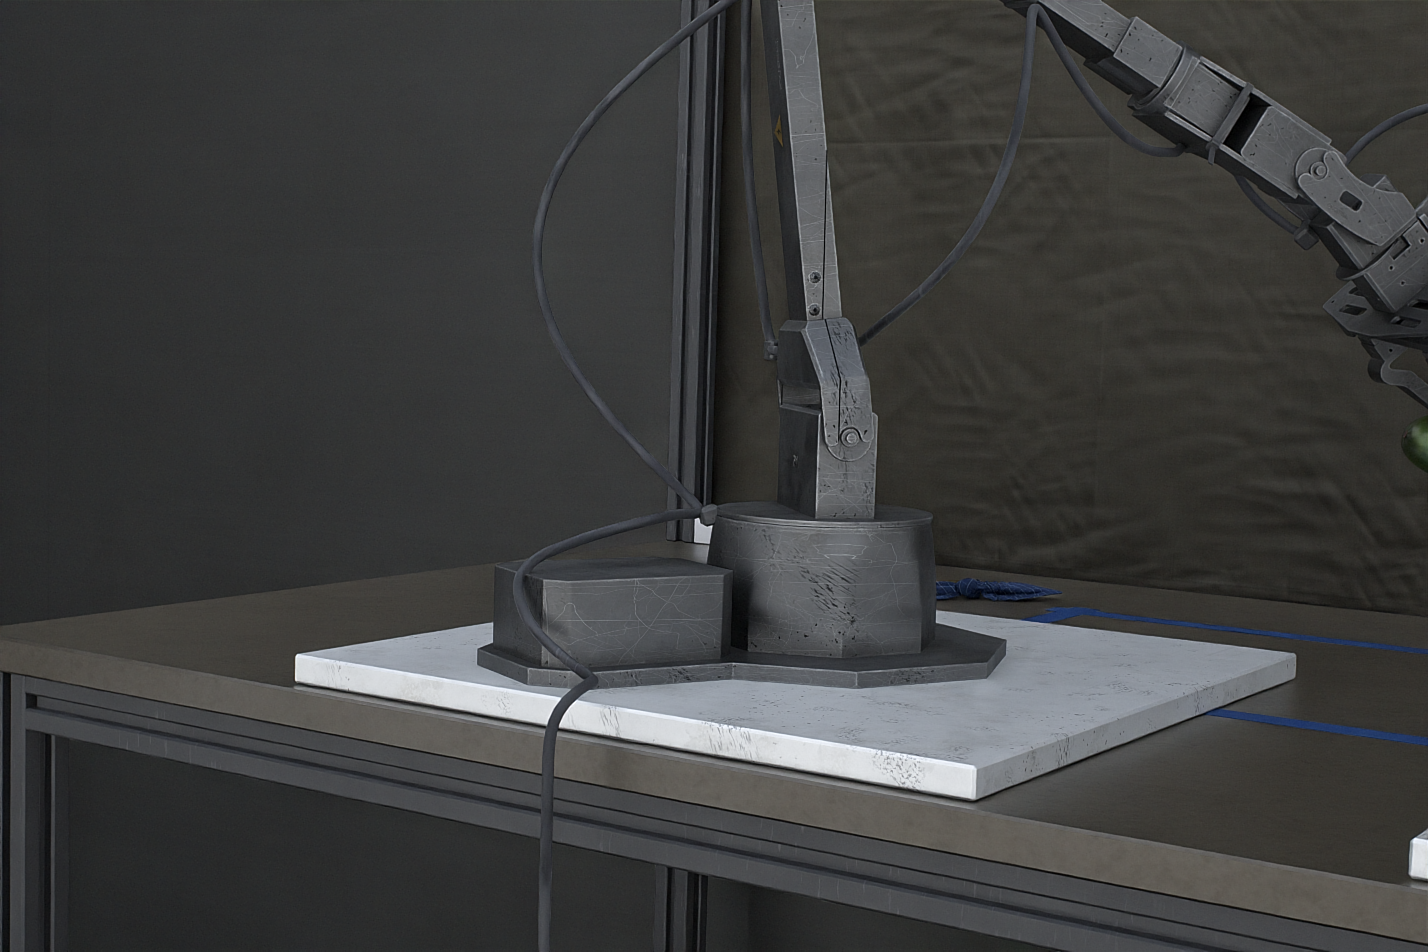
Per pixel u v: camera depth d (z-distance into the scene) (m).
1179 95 1.205
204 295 2.334
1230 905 0.838
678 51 1.967
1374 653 1.368
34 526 2.514
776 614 1.141
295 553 2.276
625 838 1.022
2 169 2.514
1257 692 1.206
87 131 2.427
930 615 1.188
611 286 2.024
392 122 2.168
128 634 1.296
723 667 1.106
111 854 2.466
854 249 1.819
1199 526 1.652
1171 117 1.207
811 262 1.161
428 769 1.093
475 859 2.155
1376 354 1.307
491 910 2.147
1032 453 1.730
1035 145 1.714
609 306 2.026
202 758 1.190
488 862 2.146
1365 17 1.560
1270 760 1.023
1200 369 1.646
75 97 2.436
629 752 1.005
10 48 2.495
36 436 2.504
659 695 1.058
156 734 1.213
